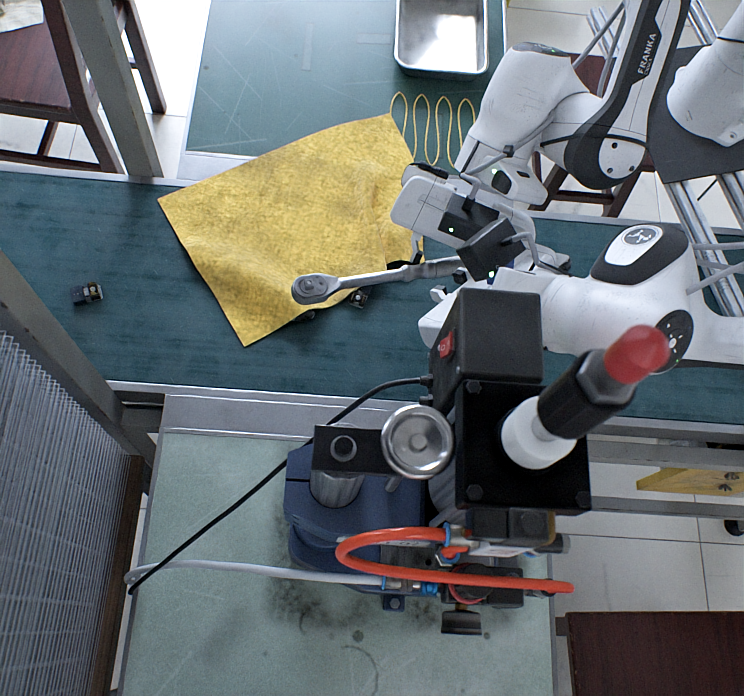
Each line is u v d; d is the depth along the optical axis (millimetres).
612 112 832
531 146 917
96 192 1220
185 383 1109
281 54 1365
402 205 974
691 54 1405
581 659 1292
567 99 907
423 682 981
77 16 916
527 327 632
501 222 822
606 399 401
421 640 1001
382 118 1324
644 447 1203
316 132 1305
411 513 742
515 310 638
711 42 1433
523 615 1025
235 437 1085
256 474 1067
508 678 992
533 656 1006
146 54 1967
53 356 837
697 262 807
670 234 748
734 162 1315
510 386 573
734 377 1193
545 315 772
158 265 1180
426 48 1400
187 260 1187
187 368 1119
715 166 1308
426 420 578
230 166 1261
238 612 994
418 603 1019
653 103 842
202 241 1187
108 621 1095
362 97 1343
